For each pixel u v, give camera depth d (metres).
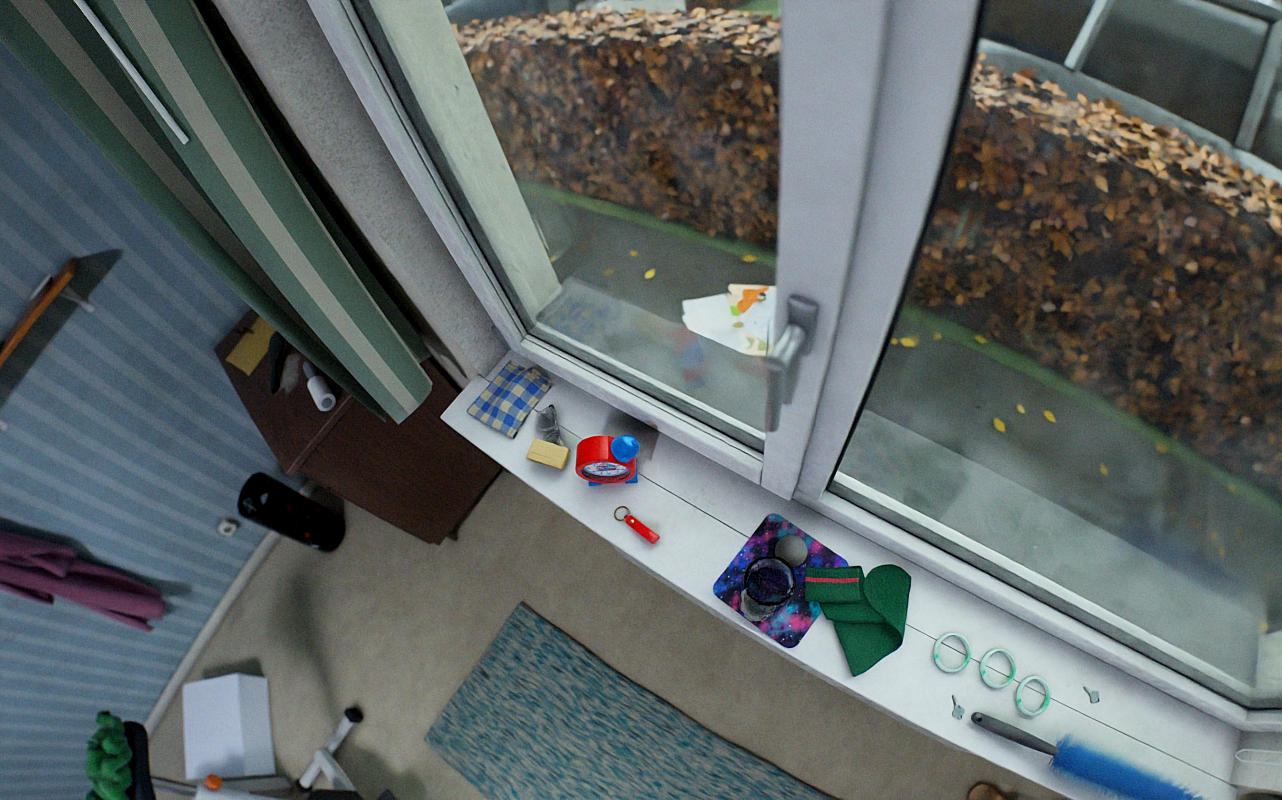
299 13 0.427
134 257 1.016
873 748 1.219
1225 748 0.417
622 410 0.933
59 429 0.932
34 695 0.897
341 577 1.783
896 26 0.200
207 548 1.599
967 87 0.219
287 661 1.601
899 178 0.277
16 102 0.532
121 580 1.213
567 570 1.686
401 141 0.581
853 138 0.254
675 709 1.379
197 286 1.254
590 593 1.631
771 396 0.443
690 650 1.482
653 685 1.438
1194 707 0.477
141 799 0.573
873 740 1.233
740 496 0.859
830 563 0.768
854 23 0.196
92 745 0.583
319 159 0.598
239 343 1.352
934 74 0.209
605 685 1.448
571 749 1.350
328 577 1.790
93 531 1.107
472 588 1.695
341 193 0.663
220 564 1.677
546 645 1.542
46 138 0.637
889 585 0.726
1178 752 0.449
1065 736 0.512
